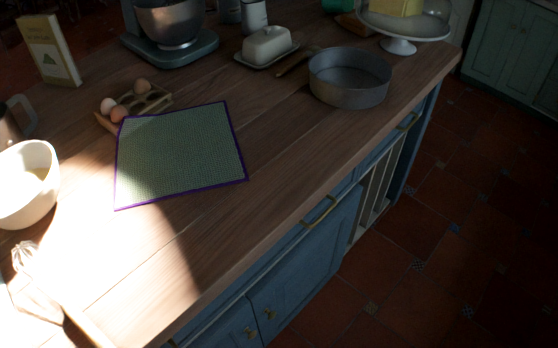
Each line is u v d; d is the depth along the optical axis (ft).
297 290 3.357
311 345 4.105
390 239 5.120
